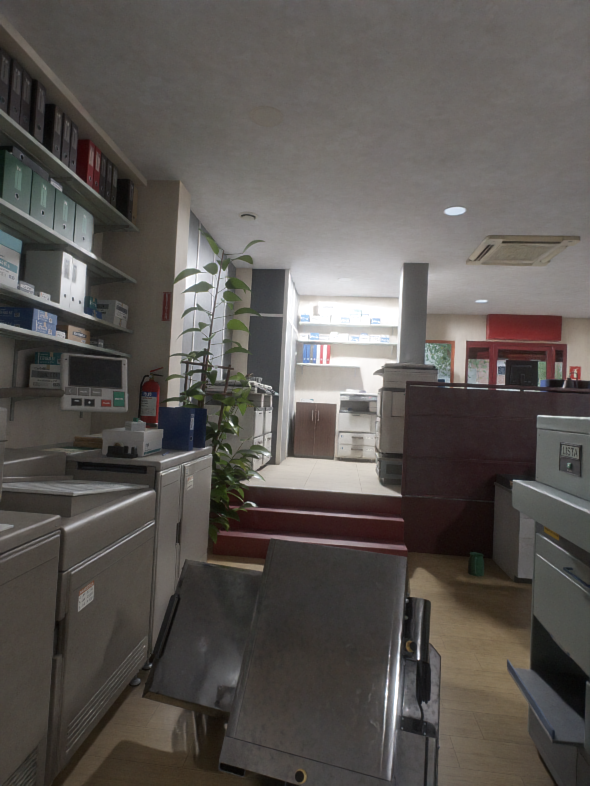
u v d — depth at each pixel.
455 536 4.696
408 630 1.684
